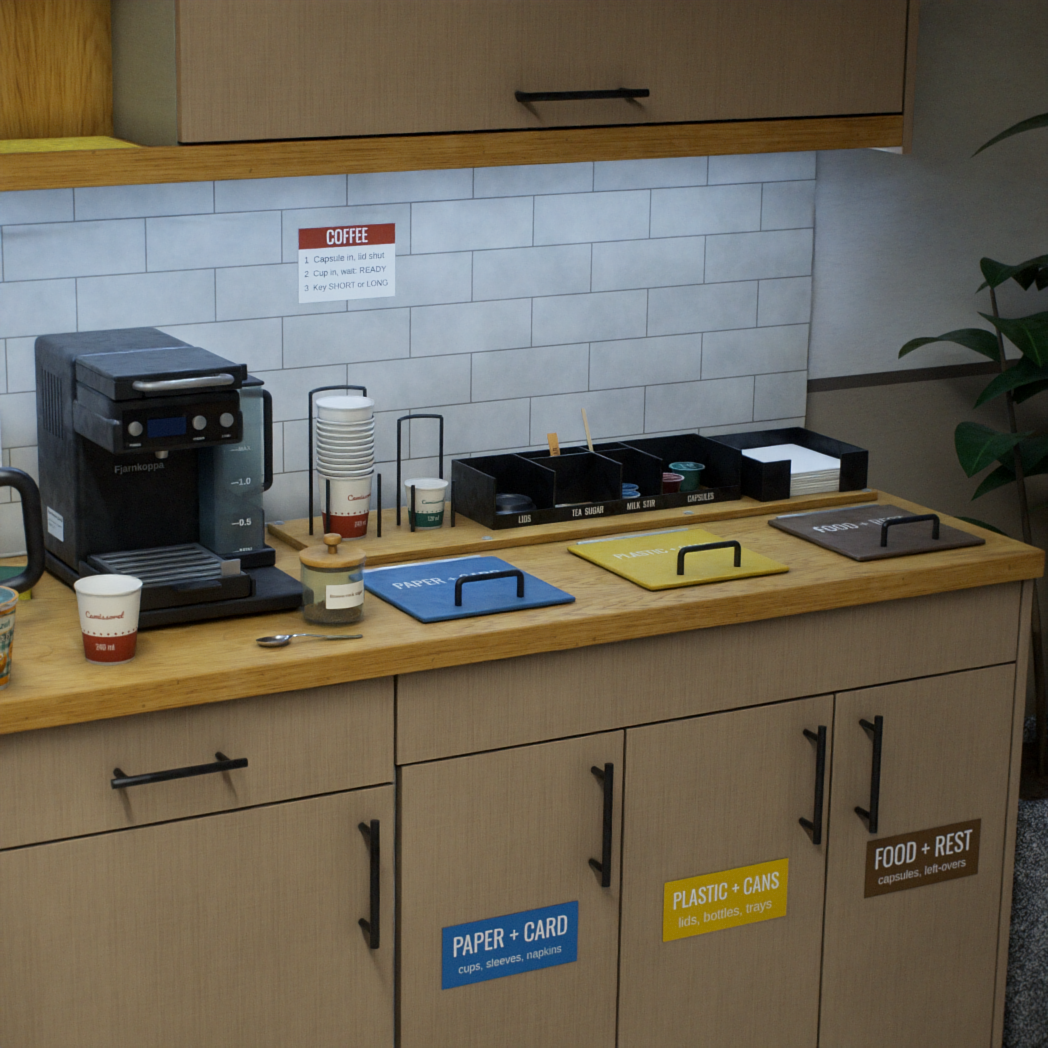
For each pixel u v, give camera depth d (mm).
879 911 3682
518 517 3667
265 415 3441
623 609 3335
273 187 3596
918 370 4233
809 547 3644
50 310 3482
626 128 3571
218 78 3268
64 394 3303
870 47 3735
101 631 3061
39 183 3187
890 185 4121
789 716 3523
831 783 3587
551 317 3860
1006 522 4400
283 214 3613
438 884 3310
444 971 3343
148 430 3173
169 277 3553
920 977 3750
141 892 3107
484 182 3753
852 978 3687
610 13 3517
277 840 3181
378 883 3214
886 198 4123
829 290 4111
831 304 4119
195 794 3112
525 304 3833
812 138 3723
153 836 3097
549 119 3509
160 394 3173
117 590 3120
